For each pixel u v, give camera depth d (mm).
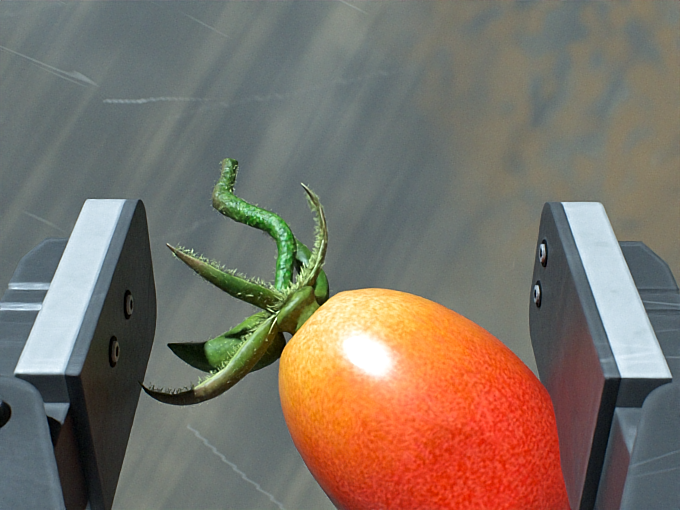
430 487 116
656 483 87
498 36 203
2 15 203
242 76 201
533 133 199
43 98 200
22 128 199
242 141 198
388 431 117
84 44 202
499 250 194
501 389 120
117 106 200
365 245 194
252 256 194
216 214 195
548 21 203
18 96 200
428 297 192
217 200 142
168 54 202
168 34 203
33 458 90
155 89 200
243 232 195
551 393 126
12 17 203
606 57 202
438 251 194
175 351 137
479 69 201
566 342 118
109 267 116
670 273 122
